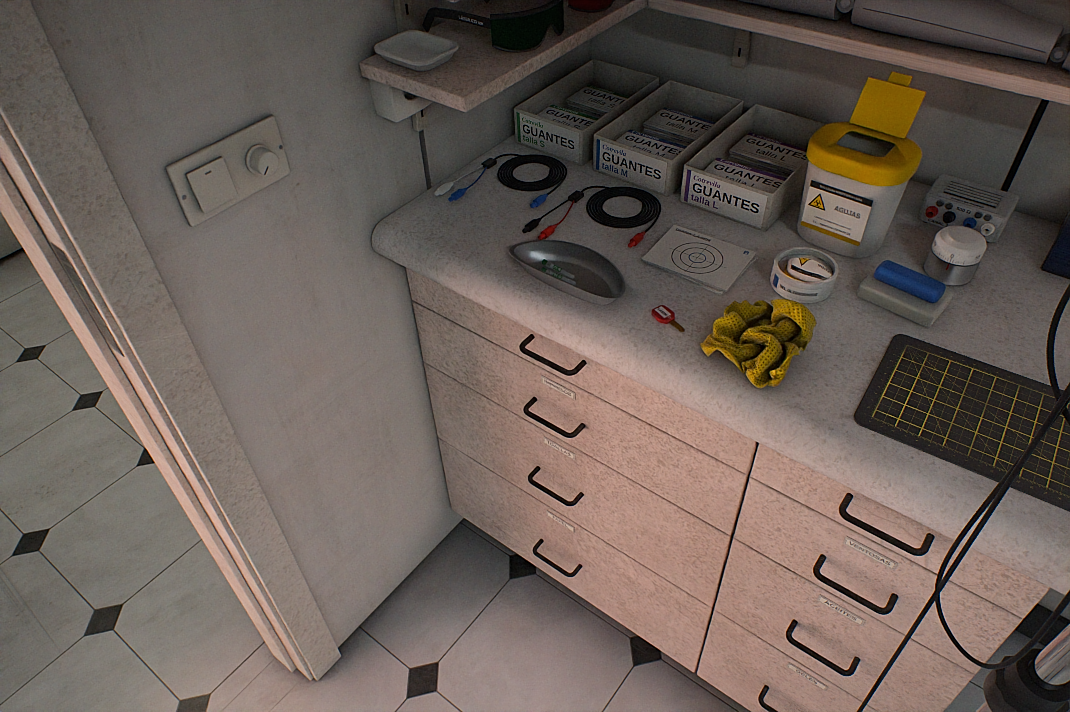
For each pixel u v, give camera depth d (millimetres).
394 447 1474
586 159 1276
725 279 1037
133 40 783
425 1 1074
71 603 1731
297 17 923
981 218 1068
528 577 1739
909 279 969
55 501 1936
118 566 1795
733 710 1514
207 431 1063
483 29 1071
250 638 1656
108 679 1601
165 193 880
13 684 1601
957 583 903
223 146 906
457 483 1649
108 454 2042
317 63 973
